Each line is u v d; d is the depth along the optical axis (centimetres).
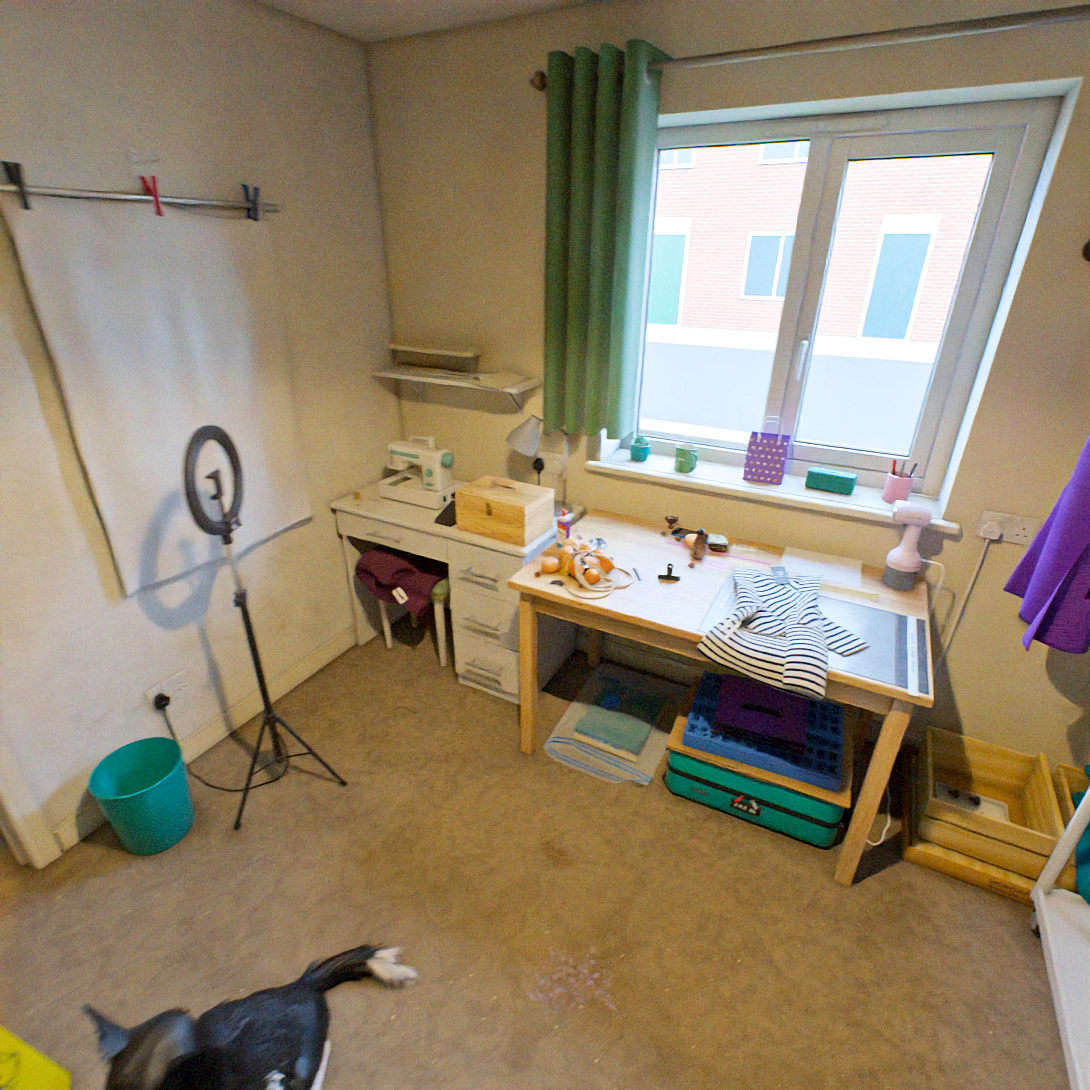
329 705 252.1
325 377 243.2
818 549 217.9
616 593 189.0
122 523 182.9
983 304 186.4
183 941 166.0
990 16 148.4
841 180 192.3
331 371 245.3
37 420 161.4
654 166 215.3
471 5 189.3
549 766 223.2
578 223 197.6
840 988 156.6
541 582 194.9
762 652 160.7
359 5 189.9
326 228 228.6
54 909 173.7
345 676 269.2
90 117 157.4
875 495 214.0
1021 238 173.8
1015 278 168.4
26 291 153.5
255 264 201.7
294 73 204.2
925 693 147.1
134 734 204.2
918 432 208.6
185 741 221.1
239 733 237.2
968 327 191.9
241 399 206.8
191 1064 92.7
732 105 180.0
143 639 199.9
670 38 180.9
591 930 169.5
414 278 255.0
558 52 181.5
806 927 170.6
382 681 266.3
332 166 225.1
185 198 177.3
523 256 228.6
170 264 177.5
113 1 156.5
